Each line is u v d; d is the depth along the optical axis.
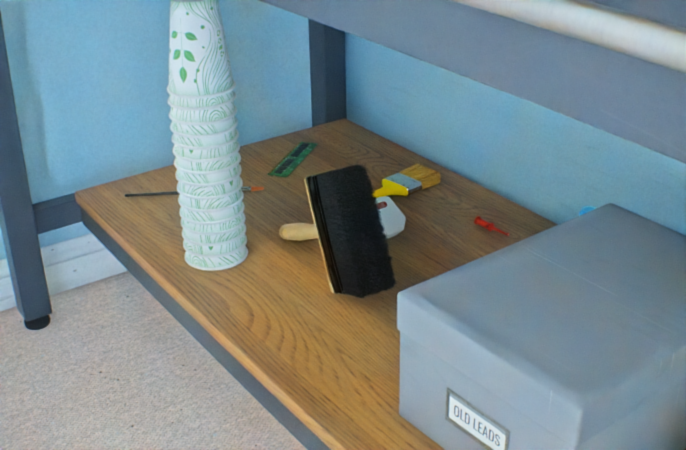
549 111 1.309
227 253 1.170
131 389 1.312
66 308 1.507
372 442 0.879
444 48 0.407
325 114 1.612
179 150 1.120
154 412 1.265
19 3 1.352
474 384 0.800
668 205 1.175
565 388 0.719
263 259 1.198
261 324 1.065
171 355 1.385
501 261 0.899
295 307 1.095
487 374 0.777
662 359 0.749
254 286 1.140
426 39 0.415
